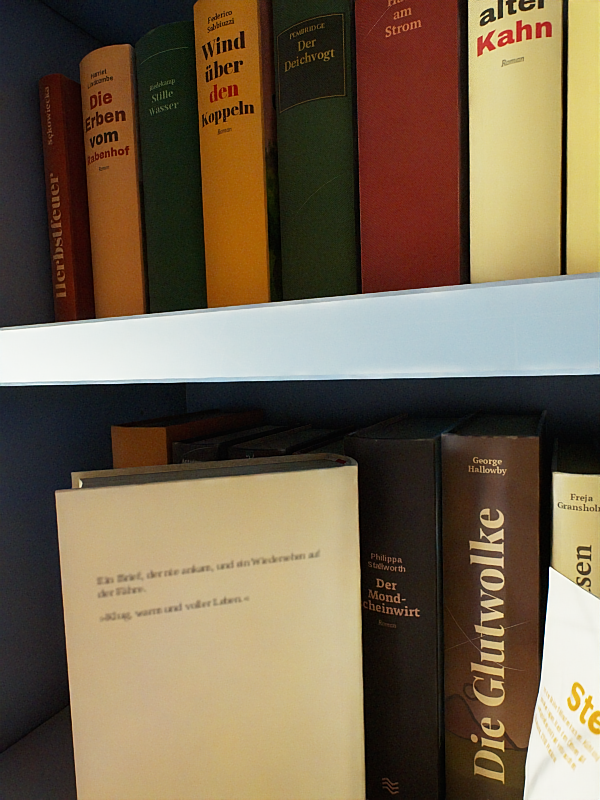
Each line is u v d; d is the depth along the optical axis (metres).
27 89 0.357
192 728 0.227
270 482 0.228
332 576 0.238
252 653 0.231
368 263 0.275
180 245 0.328
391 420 0.361
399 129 0.260
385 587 0.276
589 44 0.226
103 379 0.130
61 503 0.208
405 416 0.394
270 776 0.237
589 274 0.084
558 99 0.234
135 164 0.345
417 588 0.272
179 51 0.318
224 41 0.293
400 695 0.278
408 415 0.416
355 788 0.249
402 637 0.275
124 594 0.216
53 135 0.355
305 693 0.239
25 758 0.335
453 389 0.399
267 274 0.300
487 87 0.243
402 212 0.263
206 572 0.224
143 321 0.123
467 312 0.091
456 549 0.267
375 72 0.264
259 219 0.298
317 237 0.287
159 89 0.324
